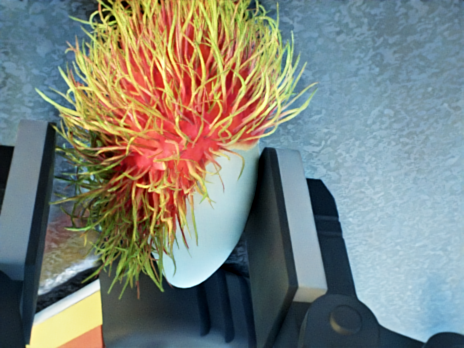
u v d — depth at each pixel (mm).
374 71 204
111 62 152
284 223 136
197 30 160
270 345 138
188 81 149
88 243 259
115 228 153
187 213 144
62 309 283
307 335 118
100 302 271
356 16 185
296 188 144
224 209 146
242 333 276
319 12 182
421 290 341
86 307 275
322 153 234
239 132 145
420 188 262
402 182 257
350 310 122
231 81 152
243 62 163
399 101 217
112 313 255
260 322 142
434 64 205
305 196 143
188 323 255
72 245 258
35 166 134
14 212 125
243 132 148
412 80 210
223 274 285
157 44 144
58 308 284
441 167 252
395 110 221
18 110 195
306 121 219
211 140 143
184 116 140
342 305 122
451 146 242
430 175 256
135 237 142
